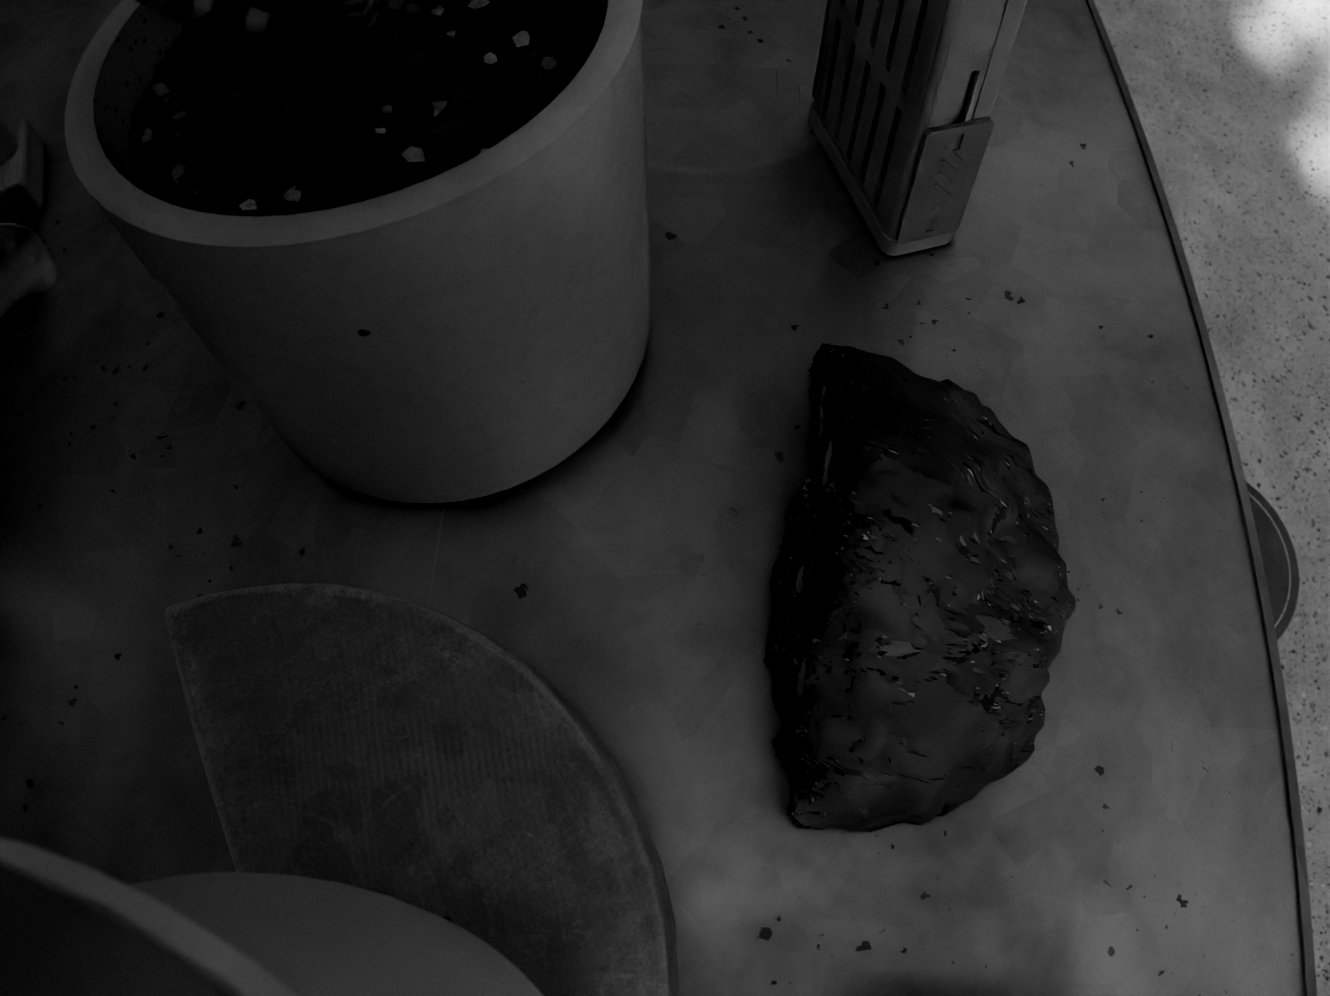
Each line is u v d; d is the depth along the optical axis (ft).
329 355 0.469
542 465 0.648
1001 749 0.529
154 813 0.580
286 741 0.503
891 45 0.637
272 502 0.683
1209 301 4.284
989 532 0.545
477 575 0.652
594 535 0.663
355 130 0.474
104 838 0.572
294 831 0.480
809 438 0.669
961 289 0.748
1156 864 0.543
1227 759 0.570
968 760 0.521
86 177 0.413
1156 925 0.525
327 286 0.416
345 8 0.362
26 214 0.824
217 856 0.568
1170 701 0.591
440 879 0.471
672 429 0.698
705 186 0.805
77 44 0.962
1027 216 0.782
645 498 0.674
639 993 0.450
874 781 0.510
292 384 0.506
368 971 0.235
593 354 0.583
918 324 0.733
